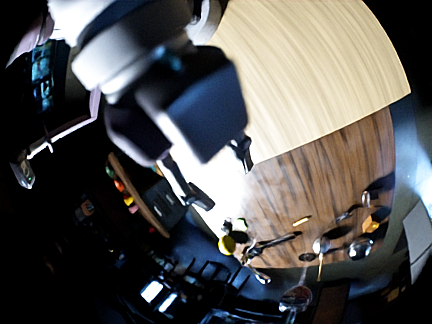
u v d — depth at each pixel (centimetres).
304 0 13.0
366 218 24.2
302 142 25.9
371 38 9.9
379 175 19.7
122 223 165.1
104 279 438.3
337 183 26.1
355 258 22.6
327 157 25.4
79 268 228.8
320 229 32.4
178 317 344.9
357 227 26.3
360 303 103.8
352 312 97.1
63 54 82.3
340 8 10.2
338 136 22.7
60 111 167.7
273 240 42.0
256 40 21.3
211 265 261.8
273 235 41.0
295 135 26.1
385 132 16.4
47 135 19.8
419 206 37.0
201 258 268.5
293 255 41.3
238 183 38.3
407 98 36.0
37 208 182.7
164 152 6.0
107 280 451.2
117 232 152.9
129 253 404.2
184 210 170.0
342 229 29.0
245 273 223.1
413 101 32.0
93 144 305.3
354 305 114.1
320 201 29.6
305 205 32.0
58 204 489.9
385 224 20.7
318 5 12.3
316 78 19.9
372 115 17.2
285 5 15.3
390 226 70.4
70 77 130.9
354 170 23.0
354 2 7.2
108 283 424.3
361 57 13.4
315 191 29.4
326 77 18.9
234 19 20.6
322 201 29.4
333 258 34.0
